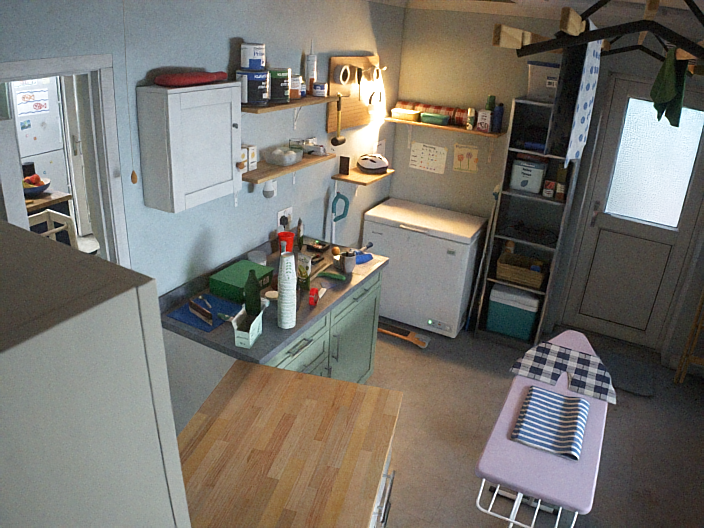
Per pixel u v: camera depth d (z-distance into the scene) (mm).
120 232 2015
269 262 2886
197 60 2143
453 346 3895
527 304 3762
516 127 3498
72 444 322
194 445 1568
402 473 2719
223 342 2139
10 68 1445
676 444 2962
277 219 2992
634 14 2404
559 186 3401
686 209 3514
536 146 3373
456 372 3593
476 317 4281
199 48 2134
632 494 2601
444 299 3861
